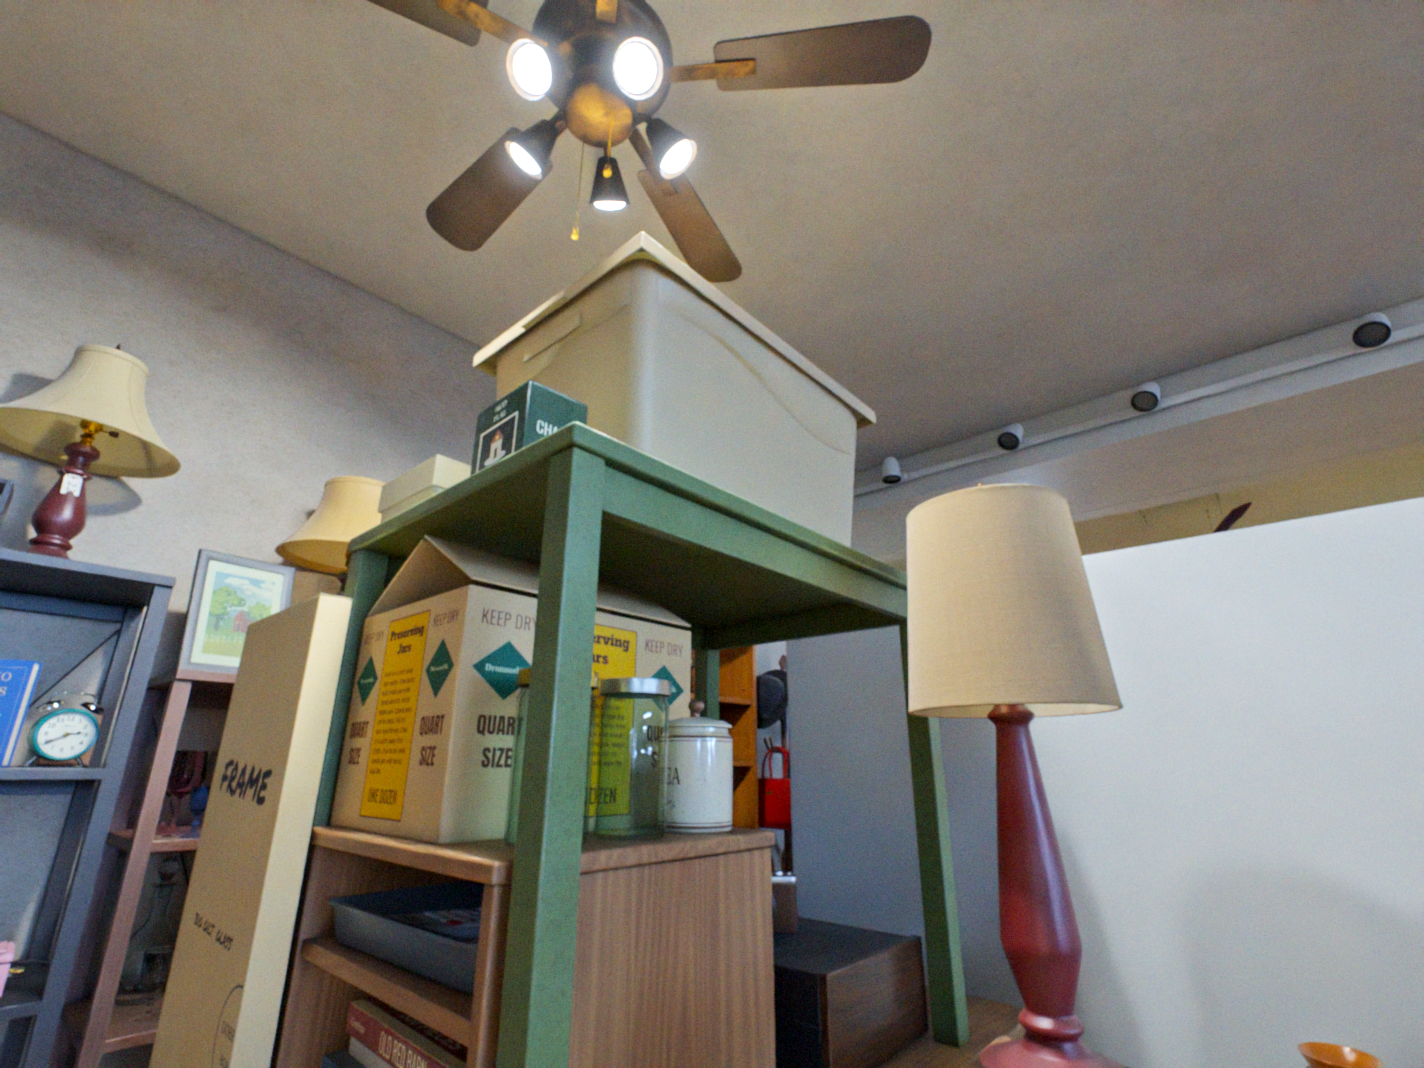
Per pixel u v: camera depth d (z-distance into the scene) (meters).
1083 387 2.668
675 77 1.142
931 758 1.067
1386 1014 0.917
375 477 2.040
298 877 0.765
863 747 1.523
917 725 1.096
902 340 2.381
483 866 0.546
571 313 1.036
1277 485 3.905
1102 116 1.549
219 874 0.847
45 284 1.542
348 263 2.025
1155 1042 1.069
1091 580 1.300
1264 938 1.017
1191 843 1.102
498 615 0.750
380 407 2.099
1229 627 1.141
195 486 1.685
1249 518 4.429
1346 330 2.244
